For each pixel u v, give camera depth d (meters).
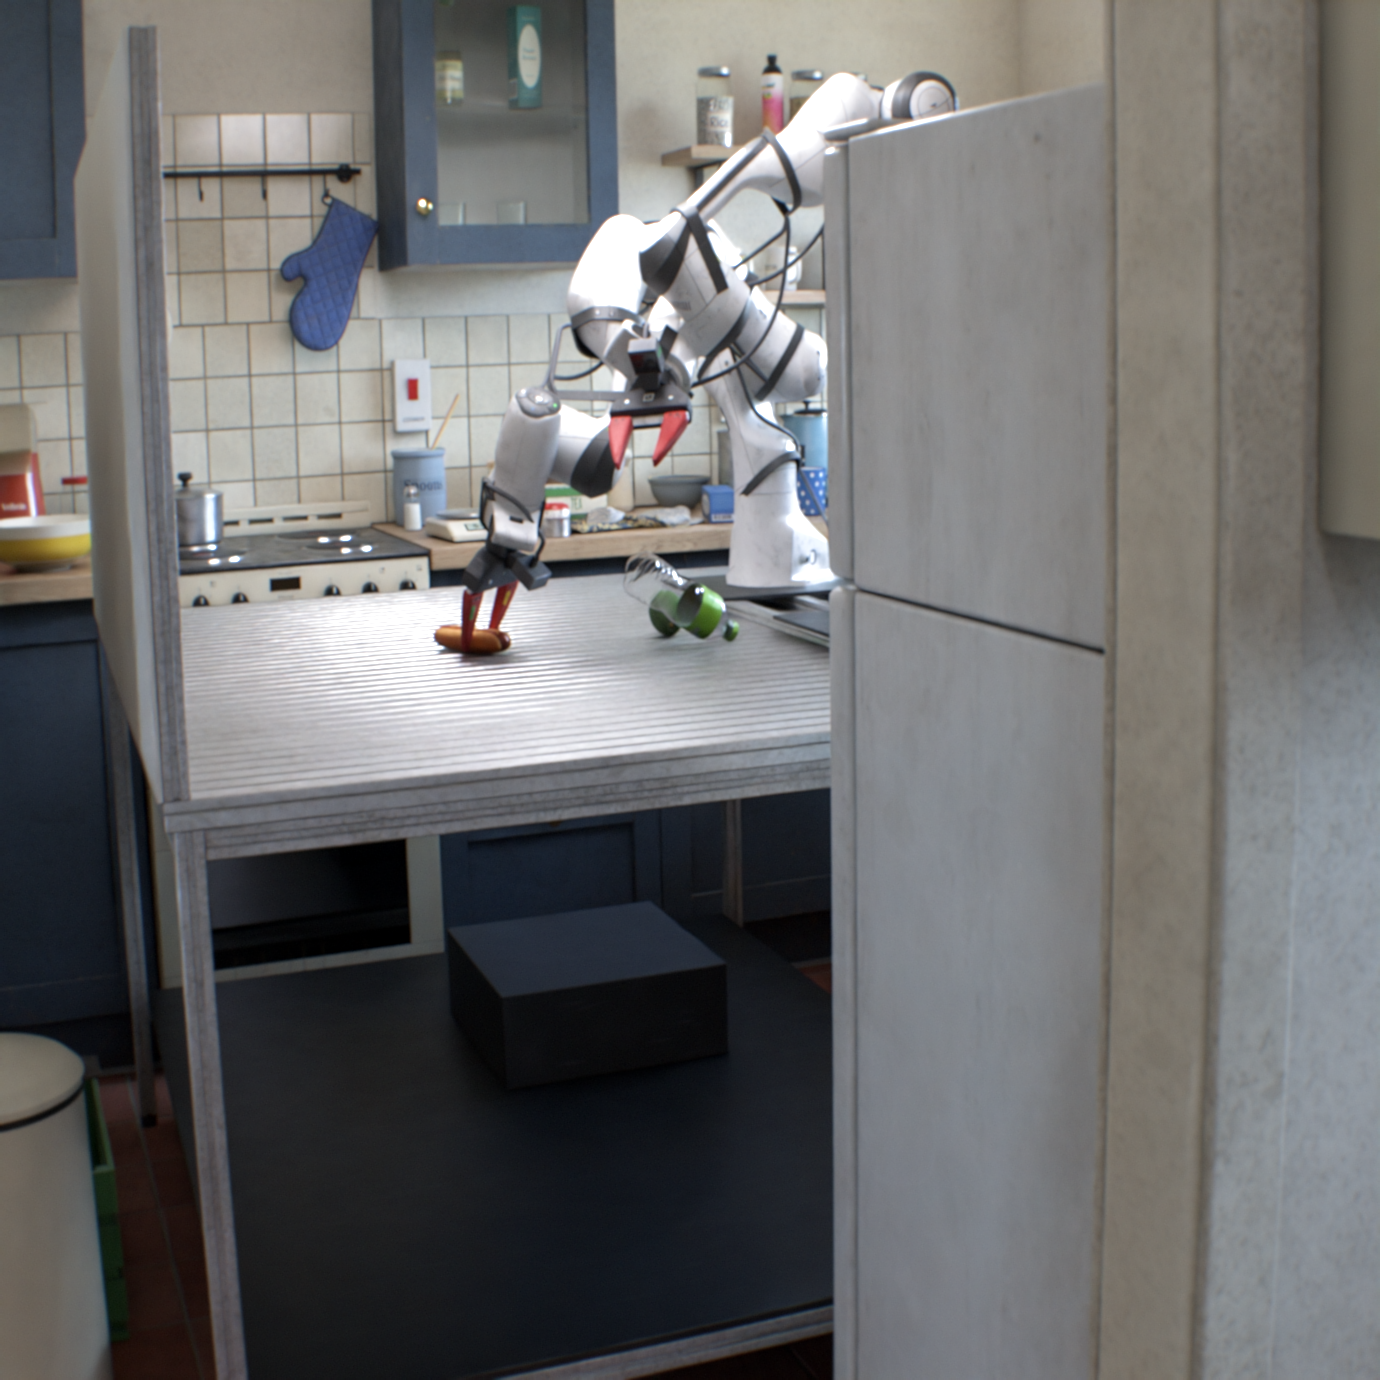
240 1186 2.626
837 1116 1.982
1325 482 1.221
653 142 4.468
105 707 3.569
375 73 4.158
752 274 3.108
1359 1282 1.343
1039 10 4.716
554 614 3.185
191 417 4.117
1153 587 1.267
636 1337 2.206
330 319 4.137
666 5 4.436
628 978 3.029
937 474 1.682
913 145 1.675
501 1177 2.654
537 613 3.203
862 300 1.794
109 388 2.349
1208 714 1.224
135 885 3.398
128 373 1.940
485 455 4.395
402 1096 2.953
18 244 3.652
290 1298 2.304
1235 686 1.206
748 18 4.522
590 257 2.845
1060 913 1.538
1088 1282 1.530
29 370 3.964
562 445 2.718
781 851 4.195
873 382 1.786
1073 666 1.495
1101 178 1.403
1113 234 1.286
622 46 4.407
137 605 2.019
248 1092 2.971
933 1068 1.769
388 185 4.096
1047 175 1.473
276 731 2.260
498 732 2.223
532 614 3.192
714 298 2.652
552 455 2.669
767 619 2.994
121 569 2.308
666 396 2.612
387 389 4.285
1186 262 1.203
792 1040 3.162
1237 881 1.227
